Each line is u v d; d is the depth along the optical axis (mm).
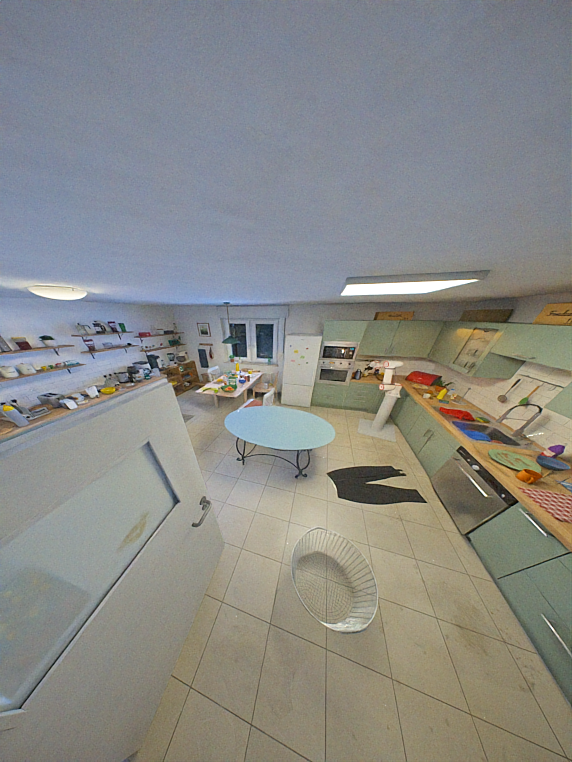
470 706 901
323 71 155
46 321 2314
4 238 488
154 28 132
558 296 1687
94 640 516
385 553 1481
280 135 210
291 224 415
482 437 1787
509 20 128
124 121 194
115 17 127
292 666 1004
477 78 159
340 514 1771
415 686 950
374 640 1084
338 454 2536
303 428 2084
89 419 420
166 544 765
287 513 1781
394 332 2912
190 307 3996
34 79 160
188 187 295
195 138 213
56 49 142
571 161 246
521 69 154
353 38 136
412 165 252
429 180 280
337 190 302
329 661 1019
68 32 133
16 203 336
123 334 3225
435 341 2828
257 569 1388
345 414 3561
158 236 477
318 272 877
